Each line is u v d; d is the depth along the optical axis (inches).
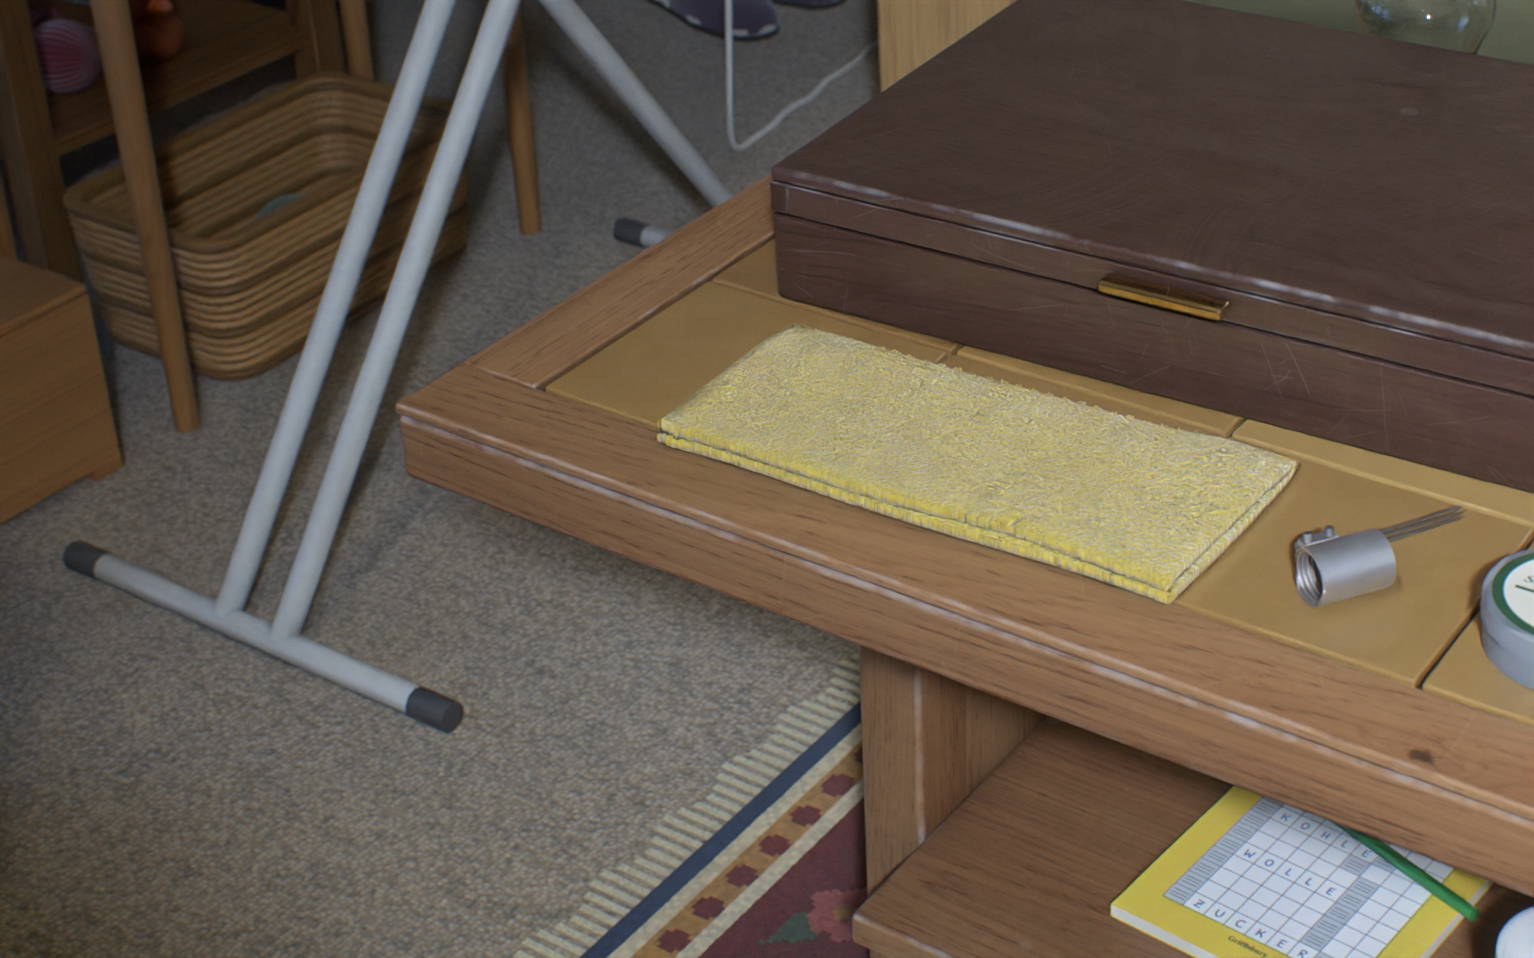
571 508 43.05
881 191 45.55
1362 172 45.86
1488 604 36.99
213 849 65.73
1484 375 40.72
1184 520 39.96
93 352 80.43
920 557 39.94
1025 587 39.14
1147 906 51.30
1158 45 51.44
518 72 94.31
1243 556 39.84
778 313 47.36
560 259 95.69
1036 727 57.13
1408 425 41.88
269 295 86.85
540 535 78.73
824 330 46.73
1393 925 50.68
